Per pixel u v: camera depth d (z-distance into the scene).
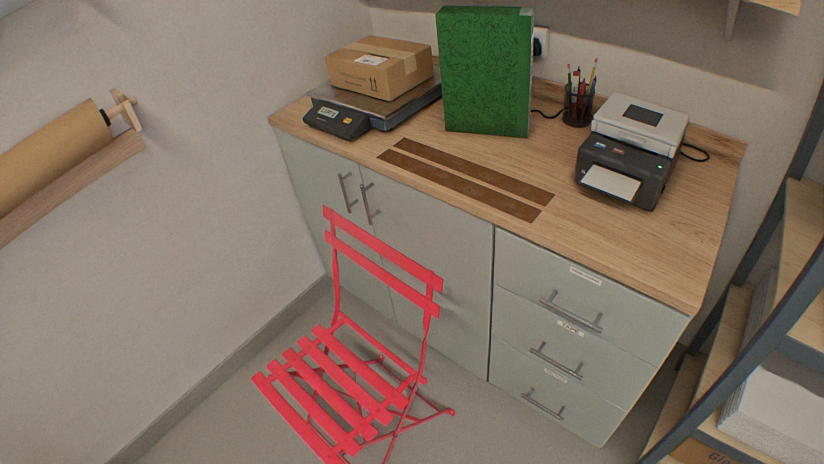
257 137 1.370
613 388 0.957
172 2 0.975
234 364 1.645
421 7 1.349
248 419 1.506
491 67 0.969
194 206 1.279
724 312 1.009
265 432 1.462
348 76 1.212
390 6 1.434
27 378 0.970
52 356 1.027
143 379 1.327
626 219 0.818
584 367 0.991
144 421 1.381
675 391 1.247
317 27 1.372
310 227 1.680
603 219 0.827
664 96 0.986
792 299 0.501
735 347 0.927
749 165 0.912
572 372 0.968
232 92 1.233
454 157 1.041
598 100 1.094
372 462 1.351
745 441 0.742
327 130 1.182
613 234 0.794
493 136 1.094
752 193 0.942
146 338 1.291
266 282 1.647
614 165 0.813
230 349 1.618
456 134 1.120
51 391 1.046
